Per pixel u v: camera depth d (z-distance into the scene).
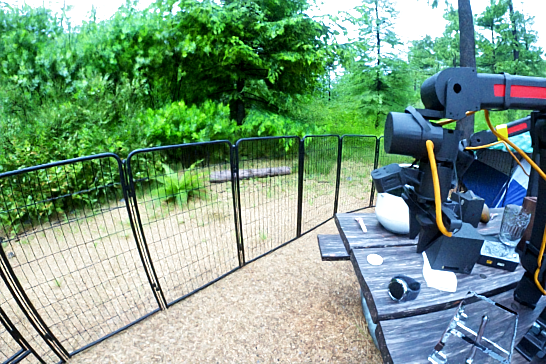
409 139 0.239
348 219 0.709
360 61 7.029
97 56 3.025
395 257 0.473
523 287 0.230
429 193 0.254
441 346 0.187
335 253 1.015
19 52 1.742
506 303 0.243
